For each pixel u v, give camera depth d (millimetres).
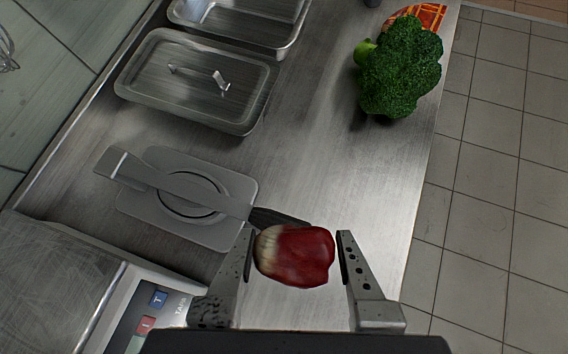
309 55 524
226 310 109
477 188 1284
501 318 1097
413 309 1116
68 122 417
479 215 1241
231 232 396
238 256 137
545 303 1112
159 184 335
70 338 281
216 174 428
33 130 388
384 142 457
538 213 1237
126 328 316
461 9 1675
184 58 452
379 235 405
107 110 467
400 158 447
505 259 1174
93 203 433
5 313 291
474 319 1099
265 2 535
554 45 1562
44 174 398
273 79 428
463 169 1319
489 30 1612
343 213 418
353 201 424
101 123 464
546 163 1319
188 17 526
